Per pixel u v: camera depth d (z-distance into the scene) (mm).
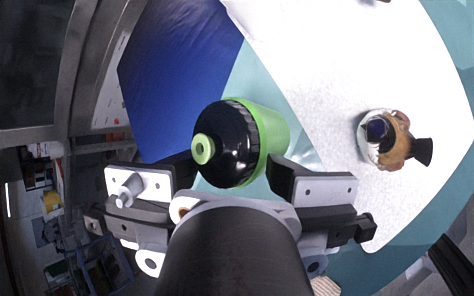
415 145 154
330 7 228
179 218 66
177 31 371
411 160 191
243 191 327
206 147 122
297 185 85
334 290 251
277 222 56
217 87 333
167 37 387
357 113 229
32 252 2808
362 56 216
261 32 252
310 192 87
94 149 952
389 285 409
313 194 88
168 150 406
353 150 236
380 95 209
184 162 129
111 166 79
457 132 138
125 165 83
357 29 213
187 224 53
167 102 397
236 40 308
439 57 145
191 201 64
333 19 229
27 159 2105
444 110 152
